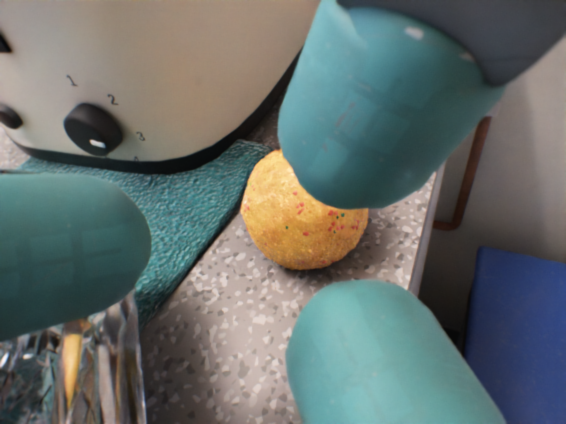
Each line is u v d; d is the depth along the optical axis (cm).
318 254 12.7
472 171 54.7
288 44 22.8
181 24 14.9
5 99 18.4
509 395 43.0
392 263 14.6
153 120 16.8
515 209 59.8
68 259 5.4
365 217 13.5
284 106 5.3
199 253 16.0
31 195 5.4
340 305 5.3
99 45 14.4
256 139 21.5
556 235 60.2
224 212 17.3
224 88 17.8
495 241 66.3
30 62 15.9
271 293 14.4
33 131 19.6
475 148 51.8
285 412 11.4
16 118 18.9
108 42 14.3
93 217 5.8
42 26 14.3
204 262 15.8
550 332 47.1
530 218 59.9
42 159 21.7
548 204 56.7
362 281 5.9
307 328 5.4
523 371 44.5
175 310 14.4
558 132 48.5
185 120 17.2
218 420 11.5
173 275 15.4
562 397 42.1
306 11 24.9
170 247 16.4
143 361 13.2
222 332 13.5
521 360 45.3
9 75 17.0
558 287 51.0
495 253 56.0
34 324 5.4
